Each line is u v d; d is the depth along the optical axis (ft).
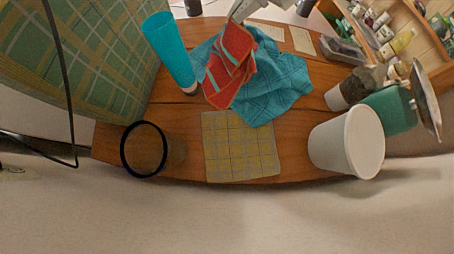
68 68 0.267
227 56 0.710
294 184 0.946
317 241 0.228
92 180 0.517
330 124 0.874
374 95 0.615
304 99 0.926
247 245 0.270
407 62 0.883
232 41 0.614
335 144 0.833
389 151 1.494
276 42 1.070
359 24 1.412
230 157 0.816
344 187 0.632
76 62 0.296
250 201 0.639
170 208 0.479
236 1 0.485
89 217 0.223
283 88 0.875
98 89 0.447
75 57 0.284
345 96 0.693
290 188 0.842
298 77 0.892
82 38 0.285
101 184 0.516
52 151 0.695
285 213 0.457
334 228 0.260
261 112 0.844
